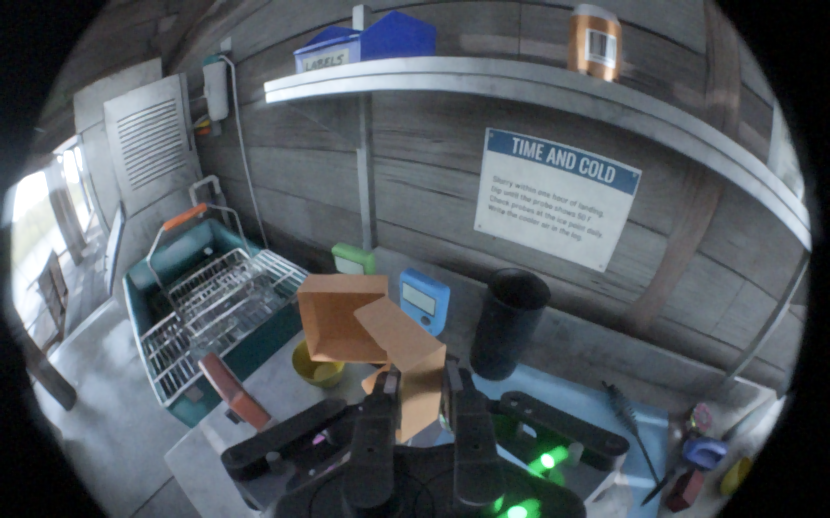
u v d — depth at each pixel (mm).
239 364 573
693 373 322
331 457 85
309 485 52
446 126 509
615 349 428
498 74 164
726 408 251
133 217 815
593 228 446
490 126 462
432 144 547
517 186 495
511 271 432
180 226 1089
